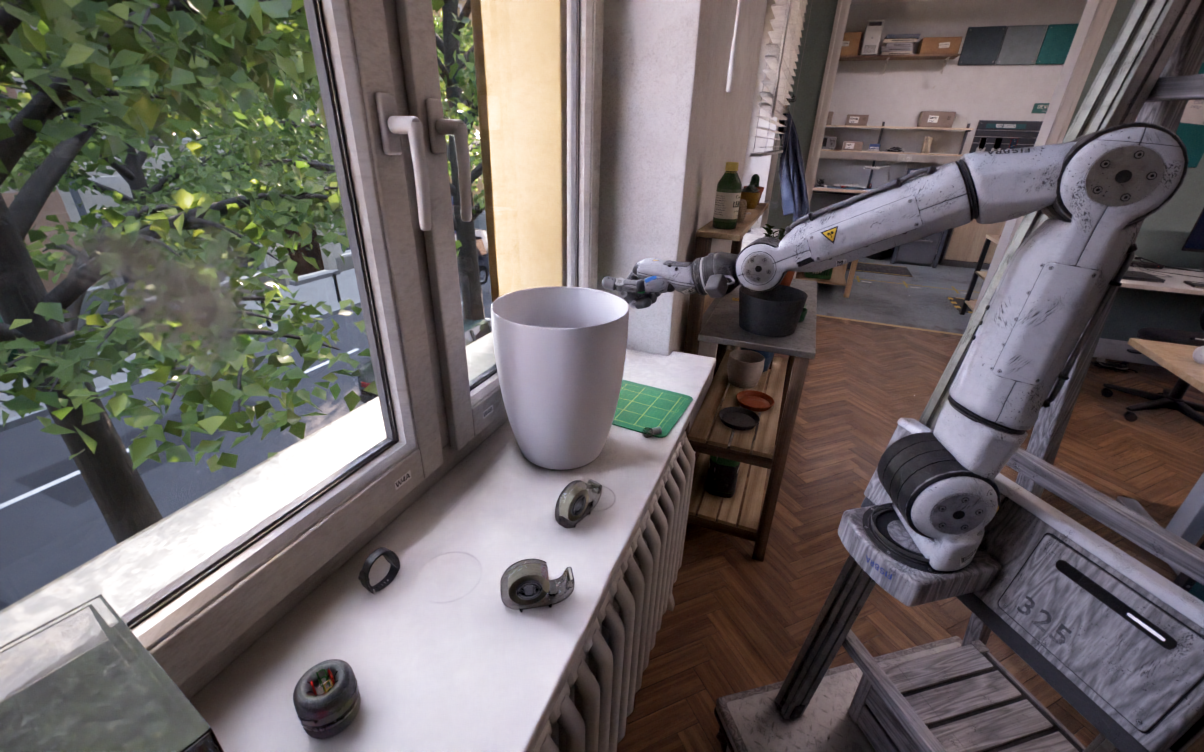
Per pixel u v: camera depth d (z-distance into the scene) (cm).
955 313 478.2
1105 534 206.6
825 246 67.0
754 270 71.7
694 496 198.6
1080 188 53.4
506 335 83.6
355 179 65.0
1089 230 54.3
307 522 65.9
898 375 344.0
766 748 113.7
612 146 132.5
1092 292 56.4
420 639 64.0
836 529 204.2
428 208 67.1
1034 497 71.5
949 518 67.8
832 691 126.1
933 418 90.0
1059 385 61.7
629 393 126.6
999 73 605.8
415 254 73.9
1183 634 54.9
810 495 223.5
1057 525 66.7
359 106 61.2
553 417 87.9
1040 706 109.0
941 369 356.0
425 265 79.5
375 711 55.9
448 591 70.8
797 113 395.2
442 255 79.5
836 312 469.0
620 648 90.4
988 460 65.0
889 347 391.6
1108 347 381.1
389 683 58.7
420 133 63.0
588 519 85.0
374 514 76.0
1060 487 75.1
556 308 103.8
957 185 58.8
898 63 636.3
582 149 124.6
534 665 61.3
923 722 94.6
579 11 112.3
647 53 120.8
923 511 68.2
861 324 439.9
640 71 122.9
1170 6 63.6
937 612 169.2
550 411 87.2
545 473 96.1
